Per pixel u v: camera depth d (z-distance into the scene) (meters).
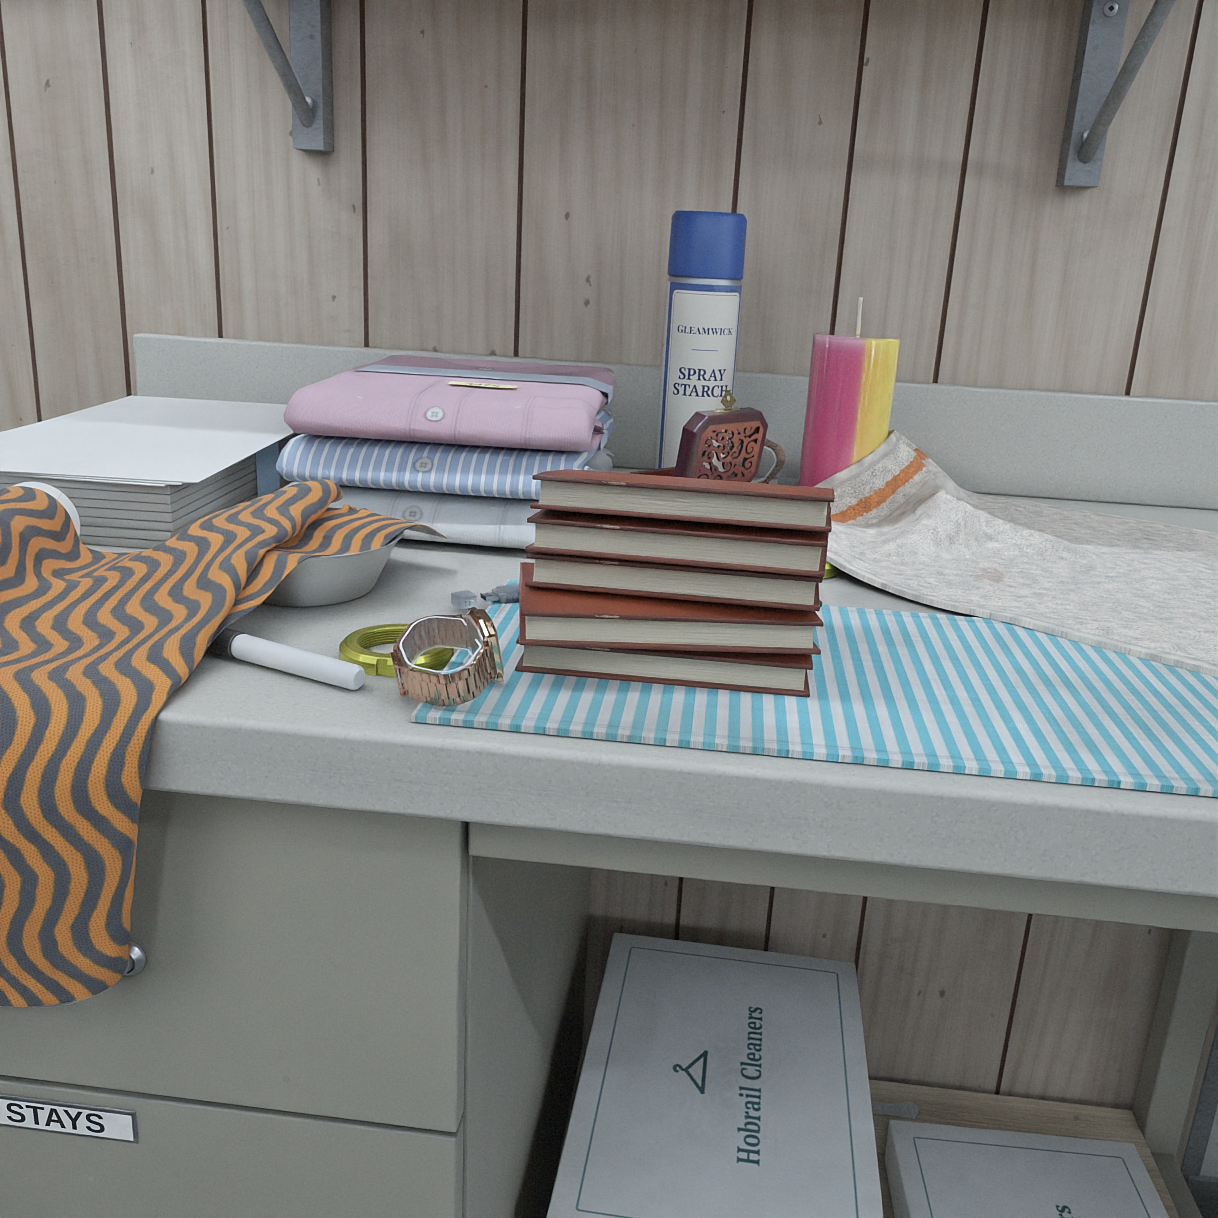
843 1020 1.059
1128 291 1.055
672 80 1.045
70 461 0.798
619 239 1.092
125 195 1.132
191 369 1.152
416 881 0.570
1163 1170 1.223
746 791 0.497
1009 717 0.556
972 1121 1.250
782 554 0.556
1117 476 1.082
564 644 0.552
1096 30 0.970
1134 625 0.694
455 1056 0.600
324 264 1.130
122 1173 0.649
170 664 0.543
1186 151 1.016
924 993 1.297
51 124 1.119
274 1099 0.621
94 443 0.864
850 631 0.669
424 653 0.585
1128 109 1.011
